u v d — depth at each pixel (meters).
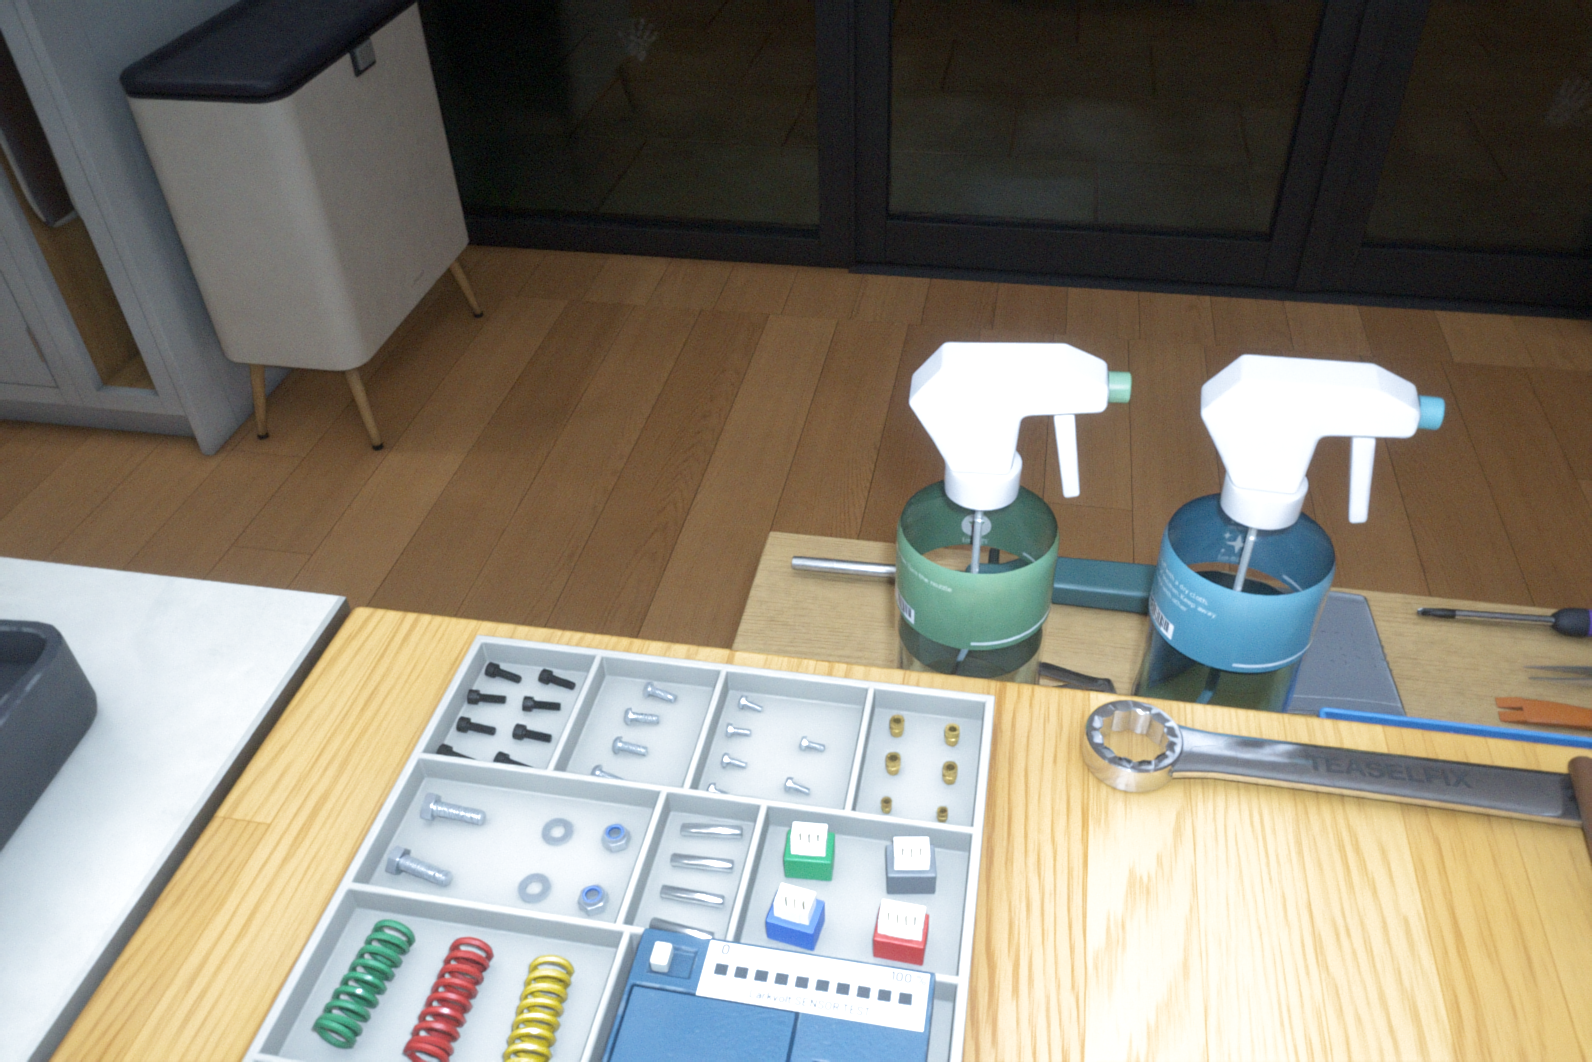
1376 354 2.419
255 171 1.924
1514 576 1.919
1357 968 0.431
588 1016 0.423
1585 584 1.901
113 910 0.459
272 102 1.856
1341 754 0.492
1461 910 0.448
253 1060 0.401
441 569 2.009
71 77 1.857
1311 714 0.697
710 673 0.533
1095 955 0.438
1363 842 0.471
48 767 0.500
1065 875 0.464
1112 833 0.478
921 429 2.271
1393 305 2.558
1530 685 0.709
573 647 0.543
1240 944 0.440
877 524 2.064
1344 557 1.965
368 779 0.510
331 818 0.495
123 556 2.059
